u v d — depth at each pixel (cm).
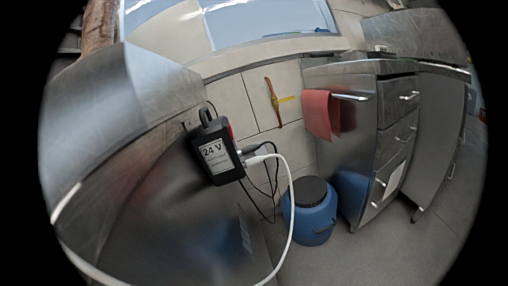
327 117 41.8
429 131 29.8
